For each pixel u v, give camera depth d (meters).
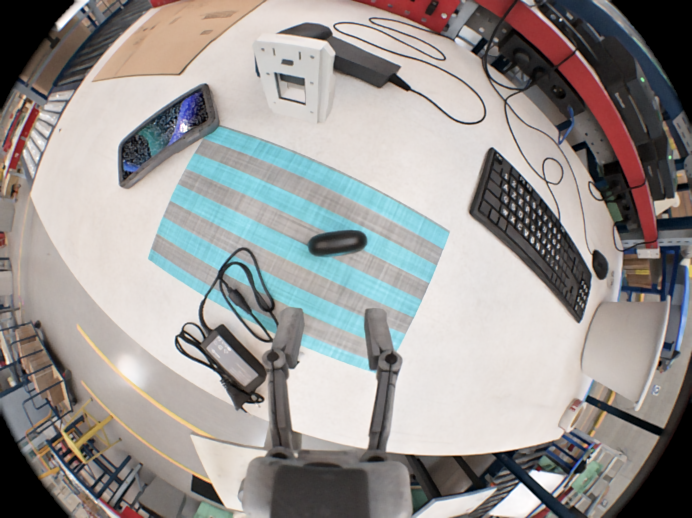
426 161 0.275
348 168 0.263
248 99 0.246
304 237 0.257
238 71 0.242
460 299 0.282
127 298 0.229
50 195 0.180
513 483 0.856
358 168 0.265
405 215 0.270
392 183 0.269
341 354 0.264
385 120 0.268
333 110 0.260
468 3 0.166
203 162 0.241
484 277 0.286
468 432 0.293
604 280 0.352
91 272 0.216
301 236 0.257
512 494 0.785
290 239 0.256
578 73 0.137
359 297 0.265
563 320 0.318
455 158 0.280
